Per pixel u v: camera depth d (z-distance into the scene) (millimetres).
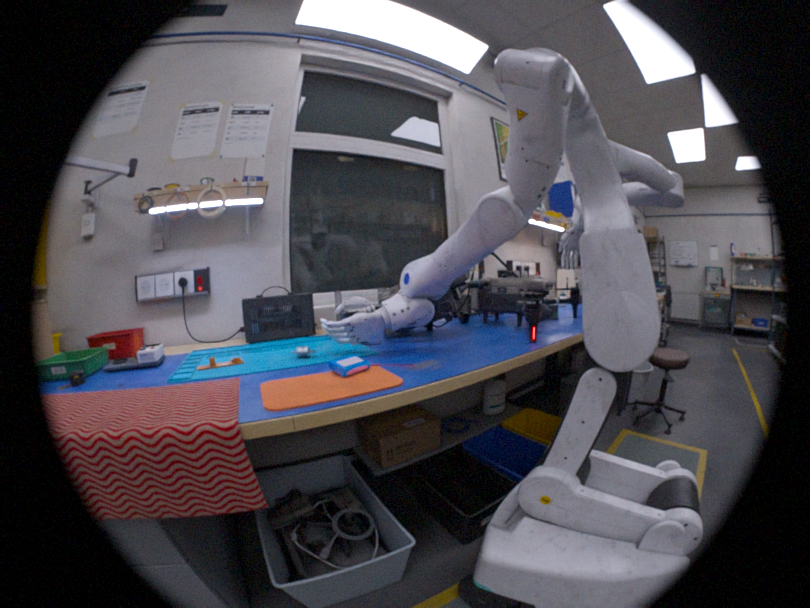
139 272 732
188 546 310
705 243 3222
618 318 394
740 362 1581
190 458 281
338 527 734
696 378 1649
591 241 414
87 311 585
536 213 1467
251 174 771
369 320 706
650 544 280
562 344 755
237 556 577
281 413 381
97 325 619
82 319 569
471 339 850
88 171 494
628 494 476
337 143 1202
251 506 329
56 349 448
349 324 703
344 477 1039
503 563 398
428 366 608
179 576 248
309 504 789
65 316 510
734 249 2622
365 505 862
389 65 1204
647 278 348
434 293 715
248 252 990
